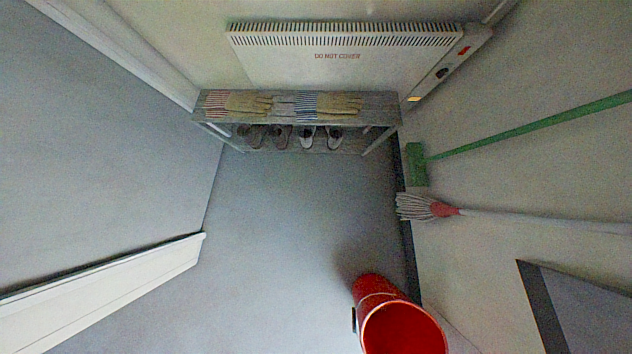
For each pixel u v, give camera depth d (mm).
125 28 437
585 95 269
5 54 283
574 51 283
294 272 737
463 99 495
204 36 474
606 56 251
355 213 819
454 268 496
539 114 323
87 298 389
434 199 554
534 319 315
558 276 260
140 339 667
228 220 821
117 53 416
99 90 406
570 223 246
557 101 300
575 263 270
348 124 525
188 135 695
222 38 478
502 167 382
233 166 921
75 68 364
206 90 584
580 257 265
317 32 390
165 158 594
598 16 260
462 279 468
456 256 491
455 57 440
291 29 394
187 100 643
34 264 323
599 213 250
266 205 842
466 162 474
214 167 885
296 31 391
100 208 419
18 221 303
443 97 574
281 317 682
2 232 288
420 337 529
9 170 292
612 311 209
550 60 312
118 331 678
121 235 469
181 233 684
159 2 392
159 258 569
